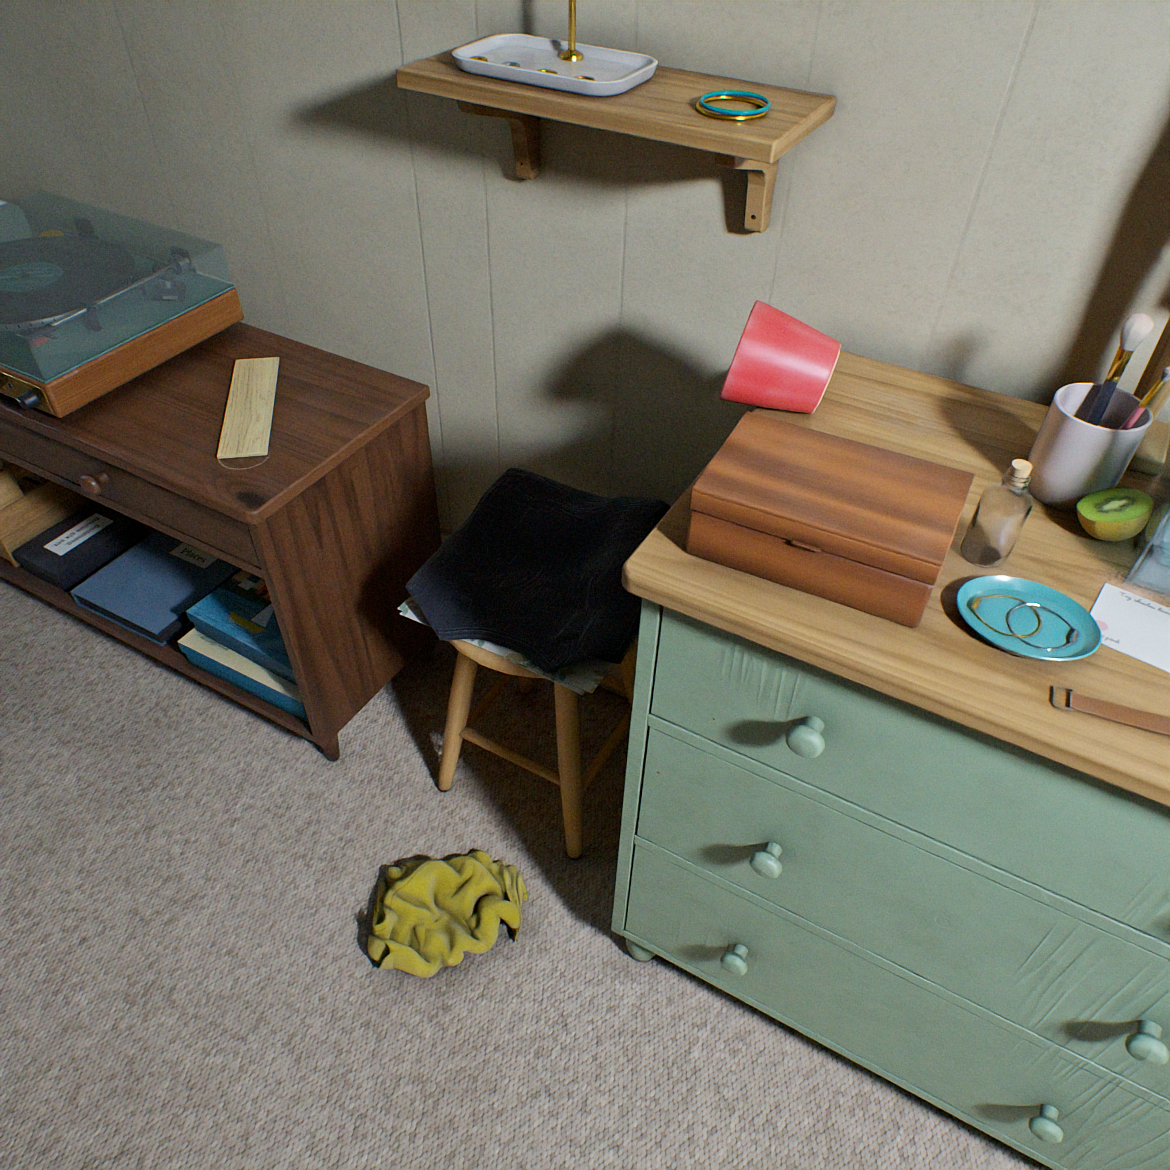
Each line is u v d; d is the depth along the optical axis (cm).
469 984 133.3
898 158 94.0
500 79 94.9
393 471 138.9
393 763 160.9
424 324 141.6
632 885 117.2
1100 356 96.0
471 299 133.8
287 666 147.1
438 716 168.6
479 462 154.9
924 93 89.3
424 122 119.4
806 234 103.5
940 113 89.7
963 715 69.2
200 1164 116.2
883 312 104.6
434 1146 118.2
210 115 137.2
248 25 123.9
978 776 75.1
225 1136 118.5
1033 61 83.5
